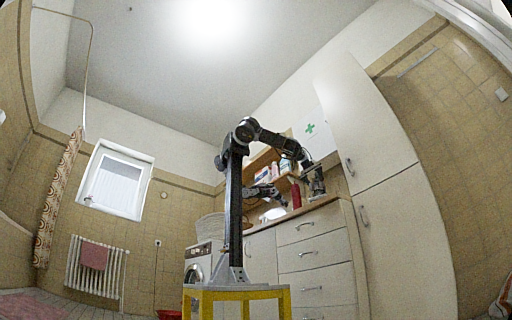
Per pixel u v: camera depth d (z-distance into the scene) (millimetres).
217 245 1542
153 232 2303
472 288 449
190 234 2612
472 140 683
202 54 2178
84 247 1513
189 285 664
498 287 306
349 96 1170
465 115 736
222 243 1578
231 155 1030
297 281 901
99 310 1309
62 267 1352
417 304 496
